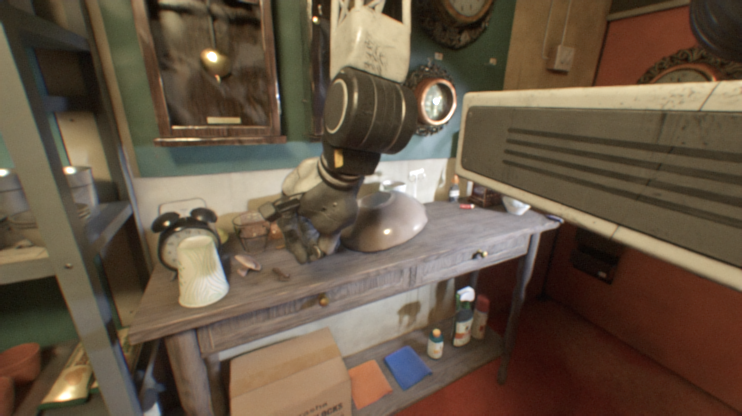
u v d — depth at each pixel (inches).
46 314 26.18
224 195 30.43
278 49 28.46
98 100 23.41
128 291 28.77
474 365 42.32
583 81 54.80
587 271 61.41
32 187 14.93
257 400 28.46
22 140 14.28
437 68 36.60
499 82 43.86
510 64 44.55
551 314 65.09
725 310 44.28
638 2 48.63
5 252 16.89
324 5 26.78
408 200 29.11
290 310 24.57
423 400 44.88
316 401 29.69
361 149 12.06
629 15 49.29
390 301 47.08
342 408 31.91
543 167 7.27
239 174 30.54
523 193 8.01
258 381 30.35
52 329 26.72
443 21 34.89
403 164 40.35
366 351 43.99
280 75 29.22
